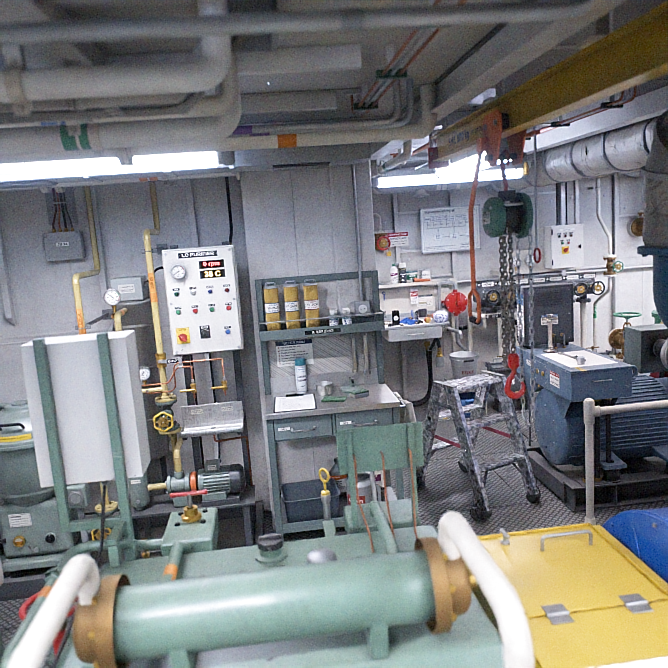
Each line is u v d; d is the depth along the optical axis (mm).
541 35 1486
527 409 5942
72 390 2030
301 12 1076
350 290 3729
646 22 1410
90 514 3945
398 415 3411
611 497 3923
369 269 3722
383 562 1470
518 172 5005
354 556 1929
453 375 5897
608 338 6244
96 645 1333
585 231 6380
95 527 2076
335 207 3648
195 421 3427
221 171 3002
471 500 4114
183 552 2015
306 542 2037
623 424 3975
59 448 2038
